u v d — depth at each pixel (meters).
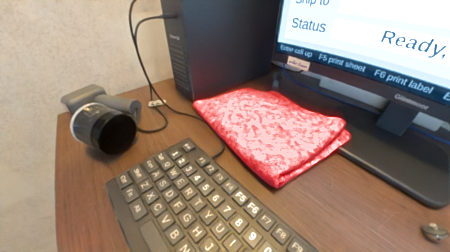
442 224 0.168
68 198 0.199
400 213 0.183
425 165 0.225
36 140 0.366
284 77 0.537
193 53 0.330
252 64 0.468
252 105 0.337
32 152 0.369
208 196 0.194
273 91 0.419
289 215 0.190
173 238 0.154
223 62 0.394
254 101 0.350
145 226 0.161
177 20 0.301
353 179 0.227
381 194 0.206
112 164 0.248
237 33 0.379
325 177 0.232
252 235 0.156
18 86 0.301
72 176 0.227
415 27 0.180
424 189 0.193
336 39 0.262
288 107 0.341
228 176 0.217
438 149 0.252
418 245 0.153
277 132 0.269
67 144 0.281
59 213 0.182
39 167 0.394
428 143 0.265
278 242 0.154
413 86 0.205
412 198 0.198
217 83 0.413
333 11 0.247
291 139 0.255
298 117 0.305
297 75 0.554
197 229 0.161
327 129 0.256
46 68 0.324
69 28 0.321
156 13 0.428
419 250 0.149
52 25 0.298
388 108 0.282
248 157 0.234
